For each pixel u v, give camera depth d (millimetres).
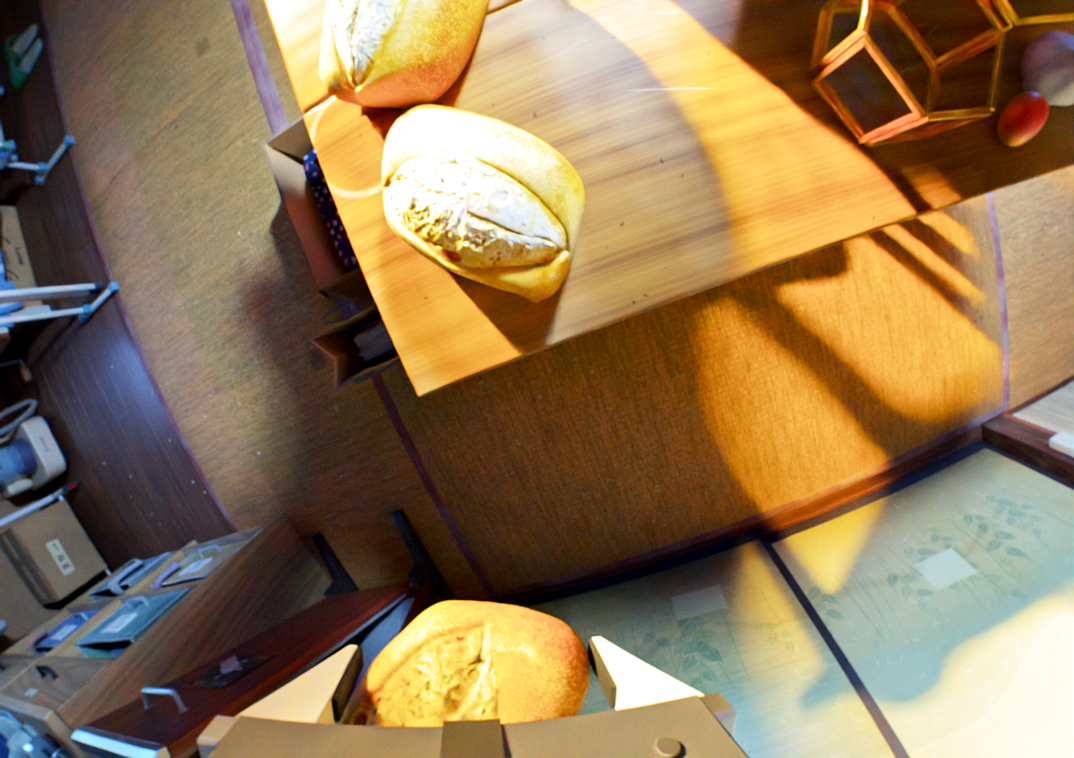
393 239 220
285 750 61
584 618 992
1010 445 818
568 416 984
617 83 190
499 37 186
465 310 229
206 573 916
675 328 910
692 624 842
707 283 217
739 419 961
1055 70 131
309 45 189
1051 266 773
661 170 202
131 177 865
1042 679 384
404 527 1076
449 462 1040
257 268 926
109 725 387
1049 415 802
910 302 848
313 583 1126
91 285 920
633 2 176
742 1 170
